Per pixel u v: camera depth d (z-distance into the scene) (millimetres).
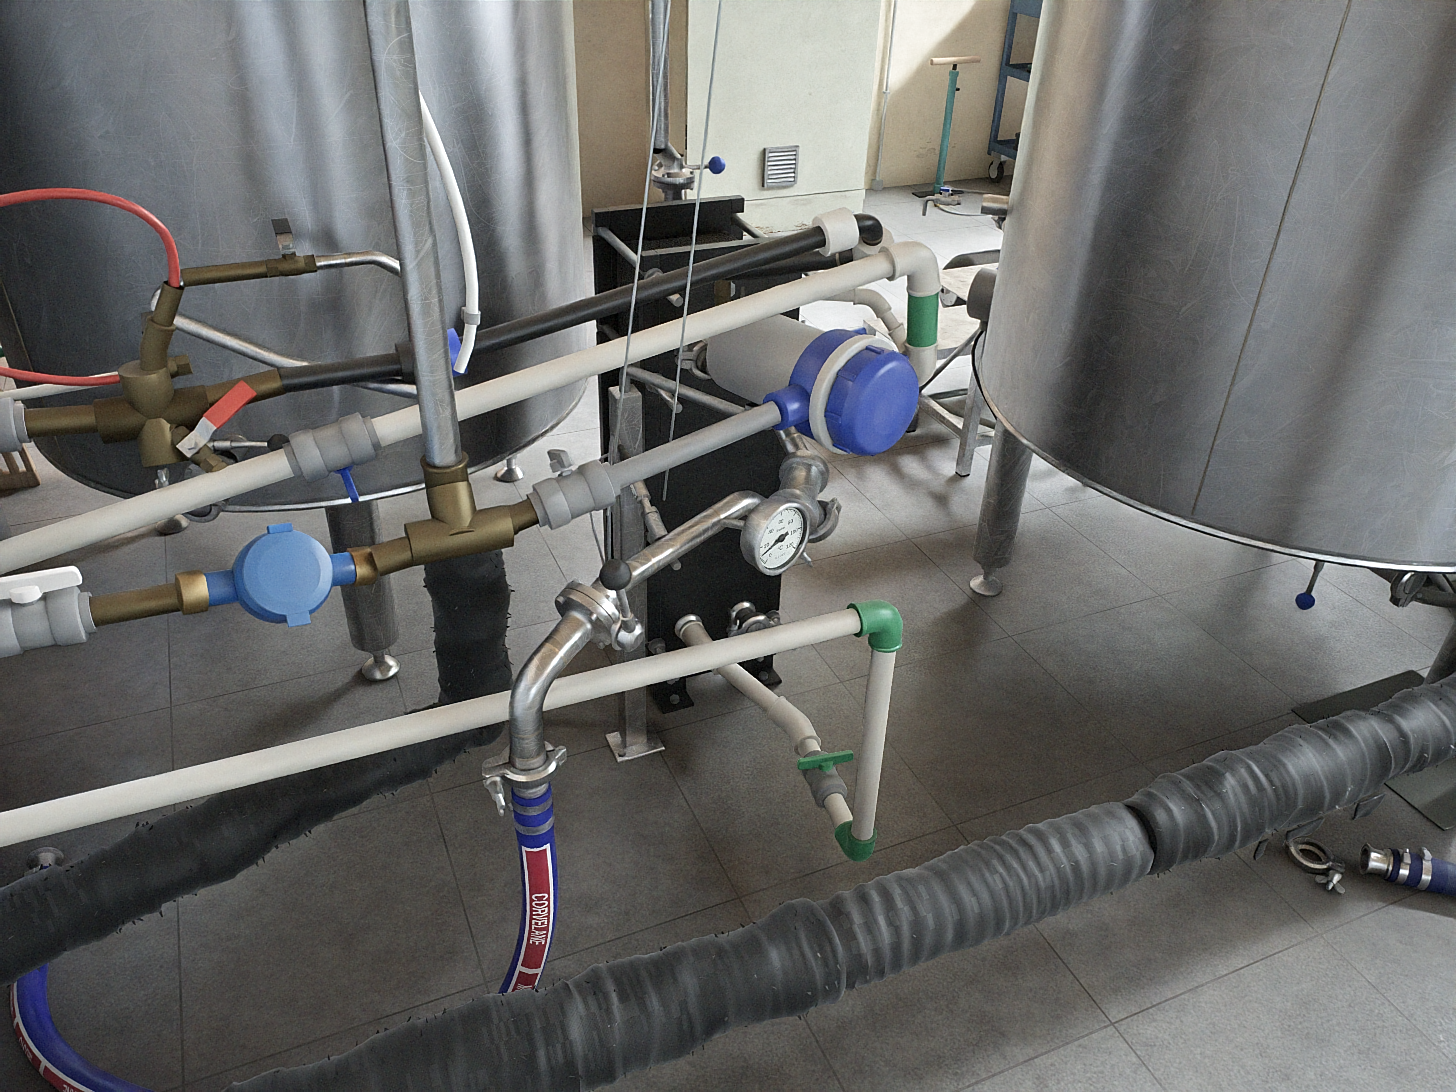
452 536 1175
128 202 1076
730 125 4218
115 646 2215
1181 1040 1559
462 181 1726
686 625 2035
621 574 1097
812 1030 1555
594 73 4358
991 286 2375
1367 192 1454
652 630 2037
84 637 1066
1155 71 1578
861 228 1407
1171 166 1599
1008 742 2054
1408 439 1593
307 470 1191
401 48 953
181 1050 1506
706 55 4044
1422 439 1589
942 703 2140
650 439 1820
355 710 2078
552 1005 1184
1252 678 2229
